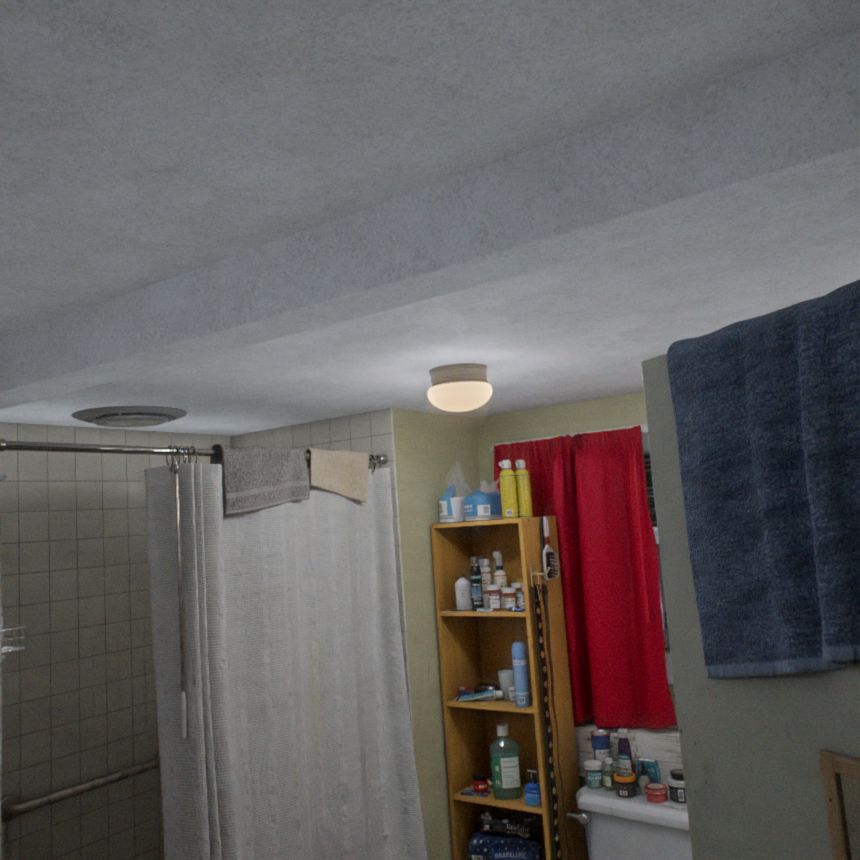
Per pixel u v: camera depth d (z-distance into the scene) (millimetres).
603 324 2037
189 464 2388
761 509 1326
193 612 2337
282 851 2553
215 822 2284
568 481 3348
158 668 2356
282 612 2672
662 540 1605
